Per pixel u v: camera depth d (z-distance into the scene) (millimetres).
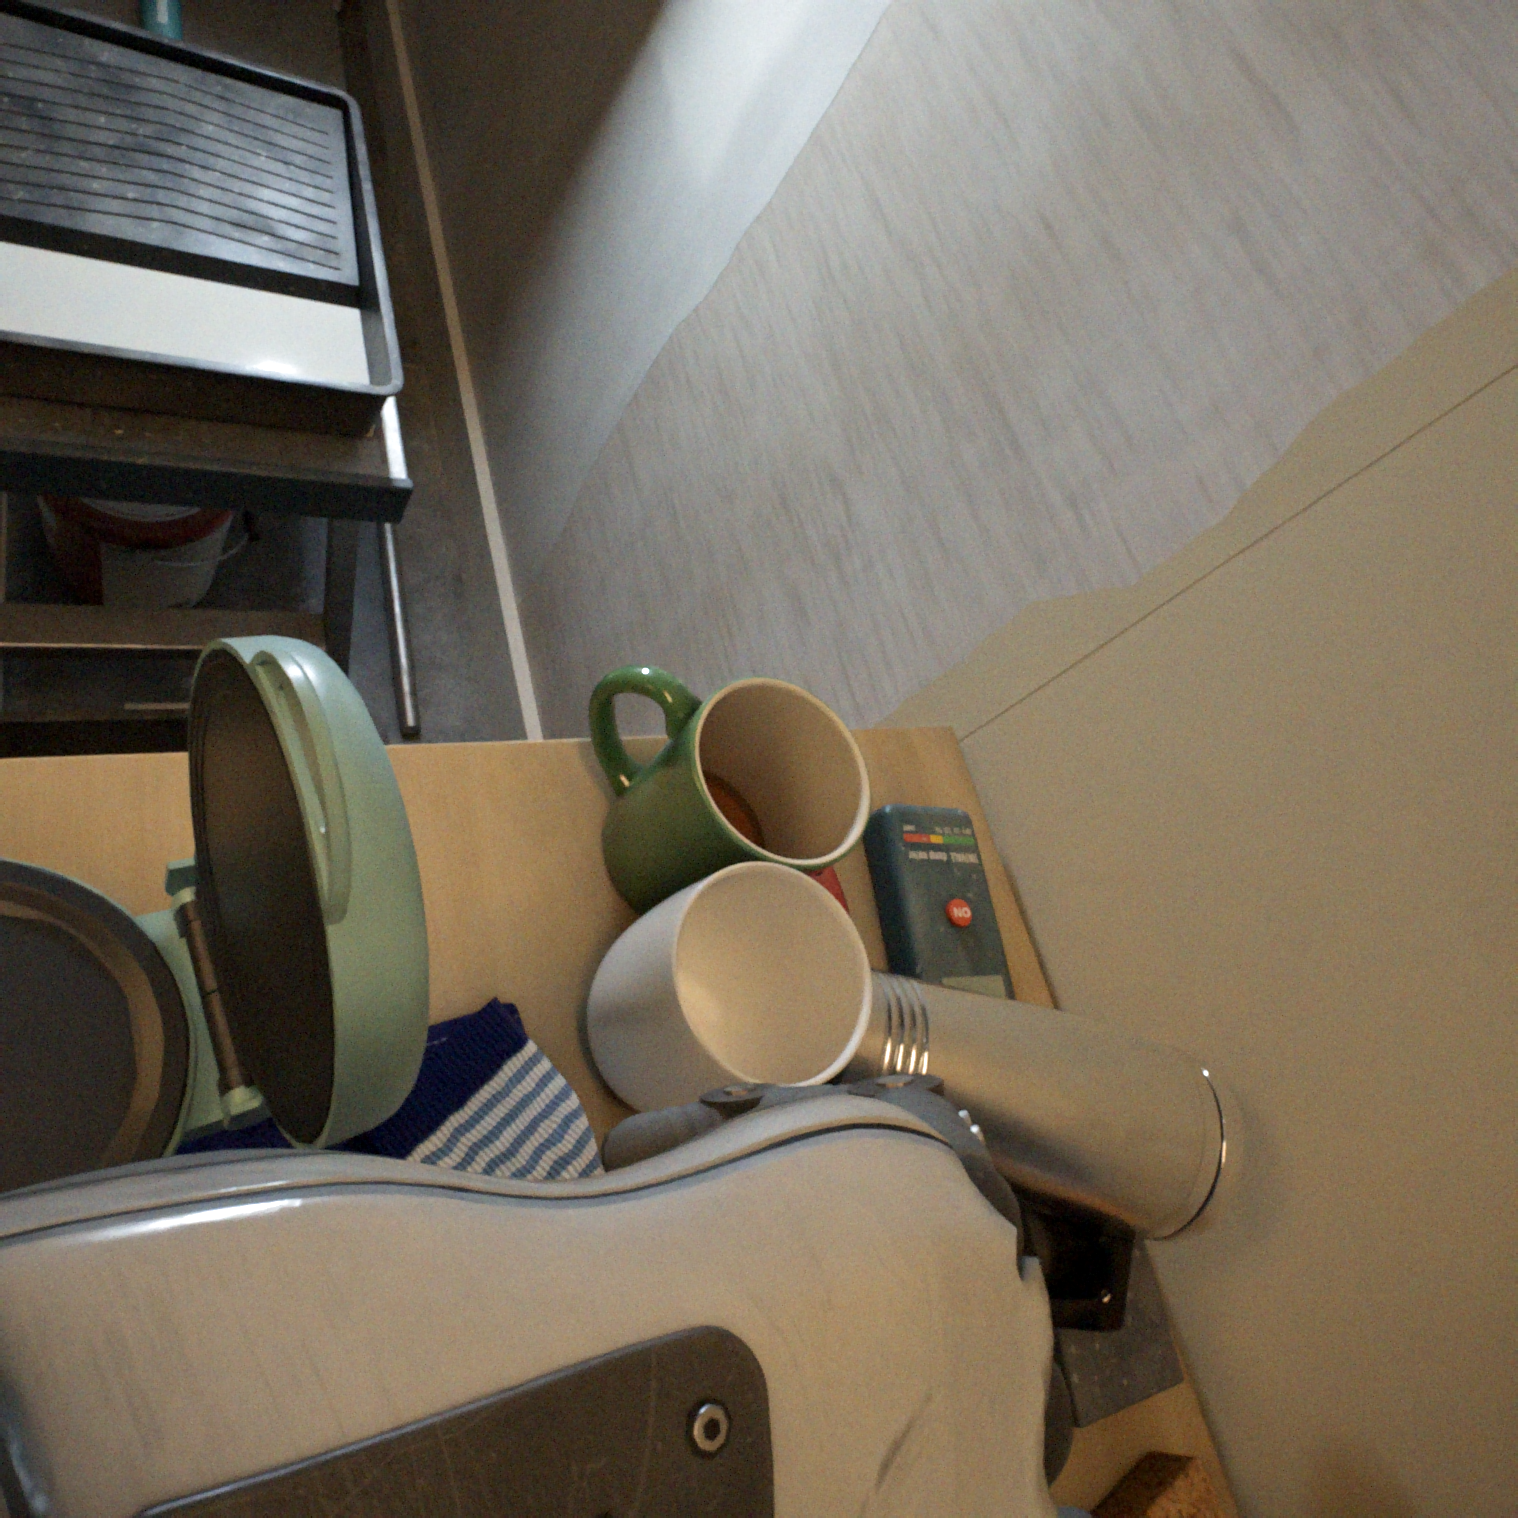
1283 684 455
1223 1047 481
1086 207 539
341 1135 227
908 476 660
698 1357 66
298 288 804
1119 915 530
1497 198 381
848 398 710
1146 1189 389
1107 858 536
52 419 670
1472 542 390
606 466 1035
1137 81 511
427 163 1552
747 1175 79
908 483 660
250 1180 65
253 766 233
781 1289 72
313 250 813
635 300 978
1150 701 513
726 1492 64
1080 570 548
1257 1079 467
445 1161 346
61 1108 268
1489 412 385
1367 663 424
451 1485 55
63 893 294
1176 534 499
